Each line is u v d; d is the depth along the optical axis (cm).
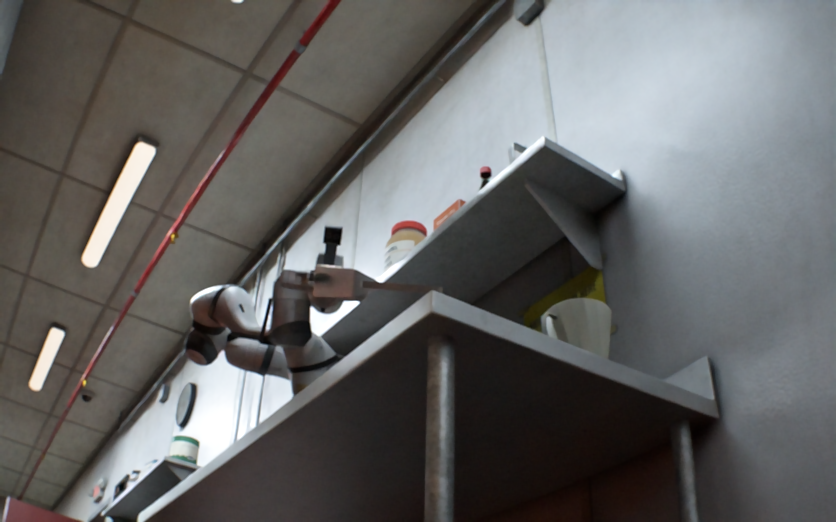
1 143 372.4
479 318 118.7
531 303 214.1
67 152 379.7
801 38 158.4
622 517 157.7
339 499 185.5
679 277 169.7
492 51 289.2
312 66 336.3
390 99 351.8
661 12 207.5
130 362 570.2
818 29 154.4
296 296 186.4
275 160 386.4
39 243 446.1
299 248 395.7
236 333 196.2
